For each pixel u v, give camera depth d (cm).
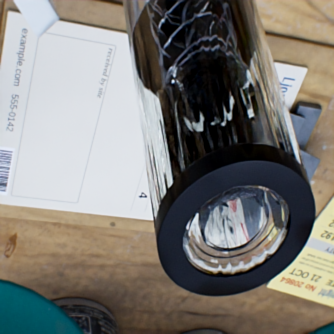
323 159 59.0
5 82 48.6
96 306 64.6
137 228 59.7
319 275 67.9
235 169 20.5
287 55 51.4
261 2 48.9
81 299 64.2
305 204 21.9
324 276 68.1
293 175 21.0
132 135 53.2
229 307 69.0
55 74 48.9
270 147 20.9
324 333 8.5
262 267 23.4
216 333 70.3
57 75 48.9
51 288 63.1
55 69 48.6
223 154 20.6
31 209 56.4
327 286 69.1
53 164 53.7
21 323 8.4
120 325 67.9
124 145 53.7
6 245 59.0
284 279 67.4
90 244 60.5
